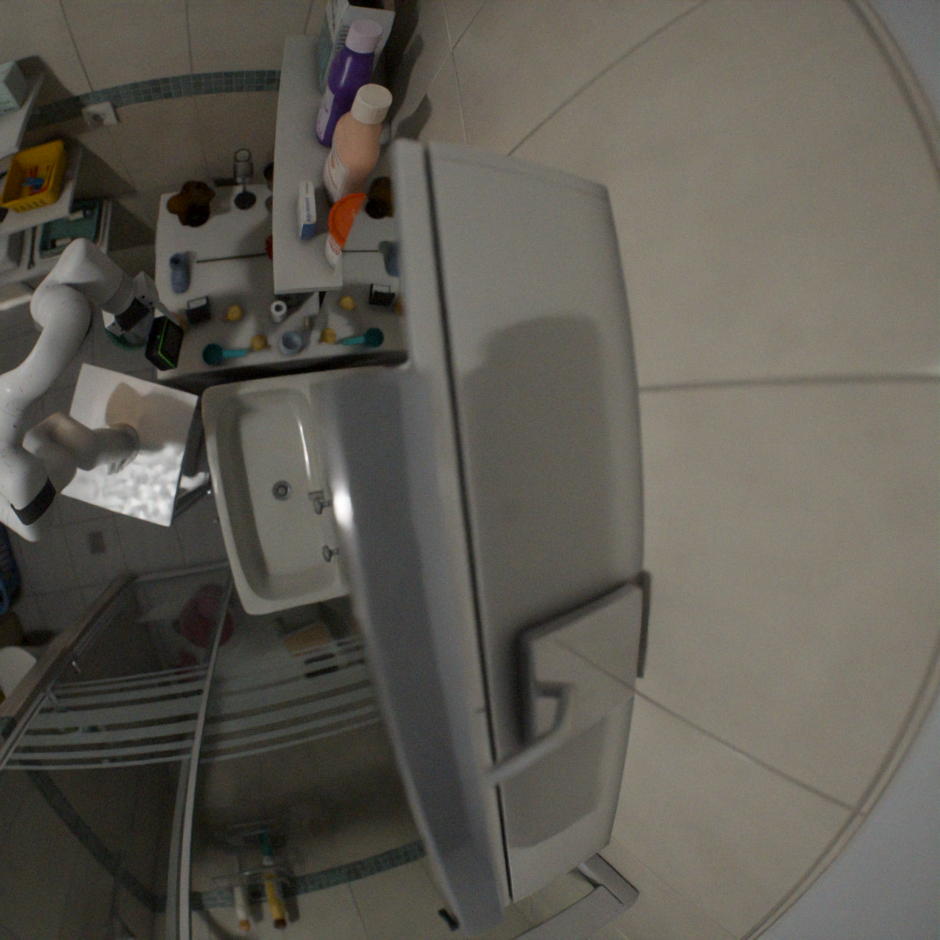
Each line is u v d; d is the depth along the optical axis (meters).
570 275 0.225
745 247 0.164
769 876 0.147
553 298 0.220
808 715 0.154
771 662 0.182
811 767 0.144
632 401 0.257
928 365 0.093
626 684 0.260
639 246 0.229
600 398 0.242
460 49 0.341
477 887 0.162
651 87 0.173
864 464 0.130
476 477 0.206
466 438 0.202
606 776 0.298
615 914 0.263
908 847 0.065
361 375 0.118
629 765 0.304
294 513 1.241
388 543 0.125
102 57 0.303
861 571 0.133
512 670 0.229
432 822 0.142
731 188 0.159
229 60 0.485
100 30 0.239
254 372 1.166
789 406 0.164
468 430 0.202
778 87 0.107
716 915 0.179
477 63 0.322
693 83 0.148
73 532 1.354
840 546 0.144
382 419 0.121
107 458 0.745
